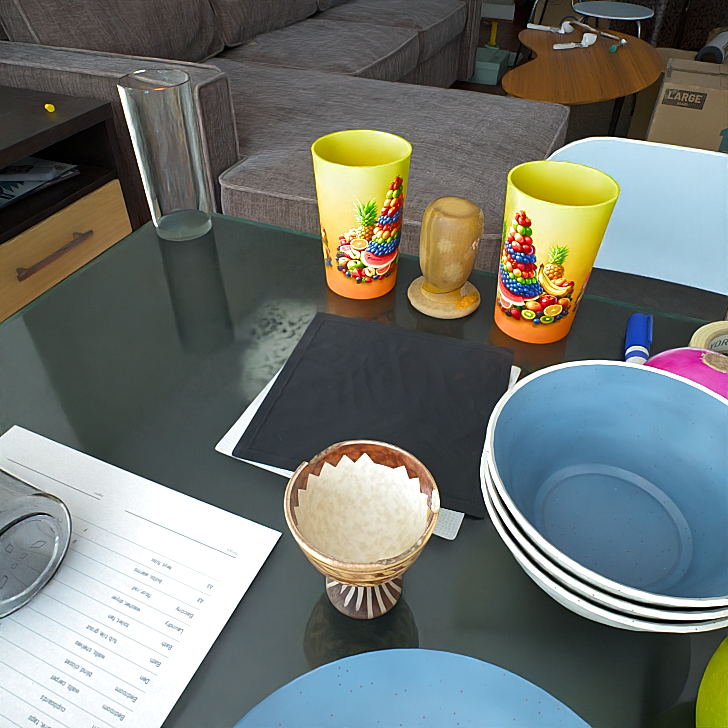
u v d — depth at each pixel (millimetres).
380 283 537
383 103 1781
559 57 2574
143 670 297
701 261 734
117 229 1454
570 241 429
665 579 305
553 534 326
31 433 417
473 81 3645
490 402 442
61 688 290
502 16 4966
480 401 443
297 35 2464
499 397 446
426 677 265
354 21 2779
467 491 381
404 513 316
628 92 2215
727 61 2874
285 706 254
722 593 250
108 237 1434
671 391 339
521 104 1829
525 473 334
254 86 1916
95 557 345
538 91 2203
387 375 463
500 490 278
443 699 260
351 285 534
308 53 2264
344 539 316
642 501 342
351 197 474
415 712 258
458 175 1413
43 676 294
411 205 1329
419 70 2832
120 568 340
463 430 421
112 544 351
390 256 525
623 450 354
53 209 1274
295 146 1549
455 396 446
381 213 487
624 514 335
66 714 281
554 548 254
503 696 259
